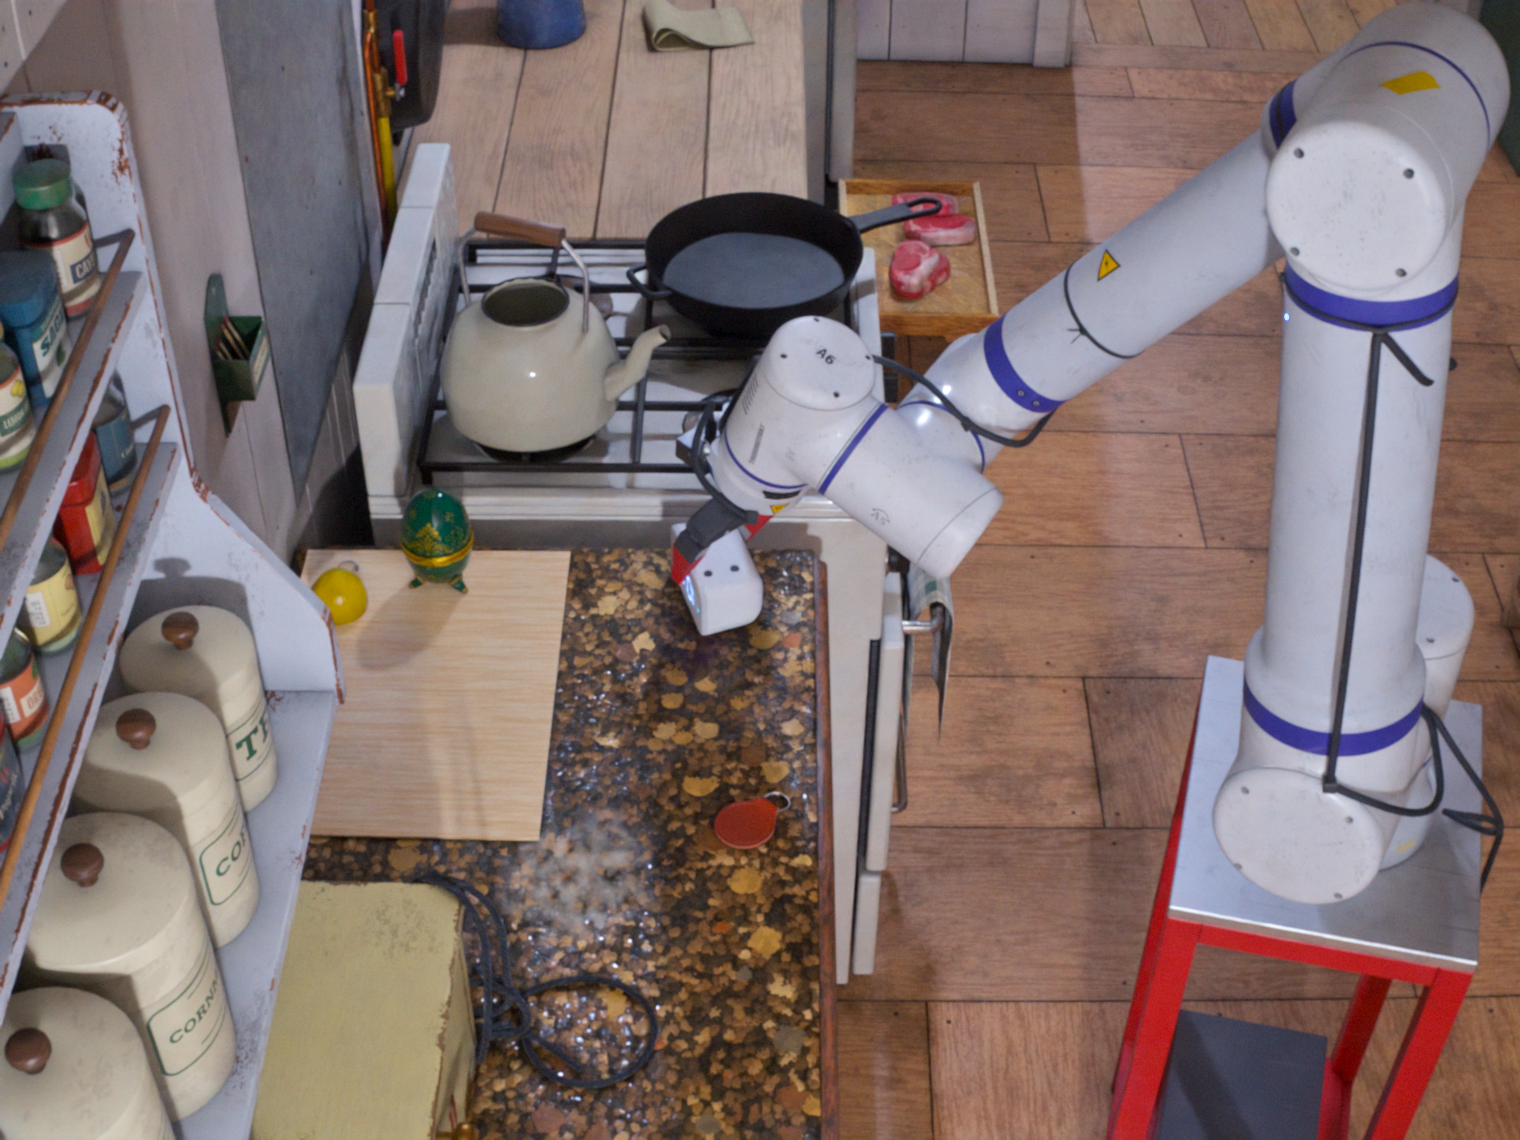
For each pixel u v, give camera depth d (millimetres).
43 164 1282
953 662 3379
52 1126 1124
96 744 1367
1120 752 3226
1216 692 2202
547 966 1792
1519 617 3403
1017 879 3042
